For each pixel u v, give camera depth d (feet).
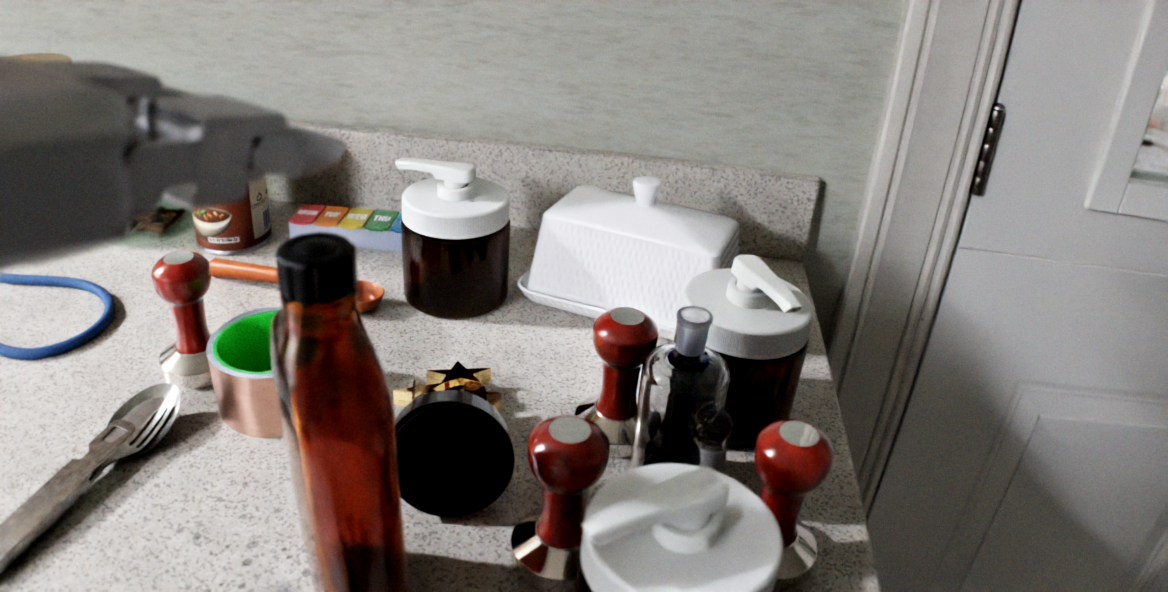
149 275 2.252
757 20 2.393
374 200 2.754
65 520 1.387
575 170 2.619
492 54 2.539
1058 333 2.749
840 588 1.426
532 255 2.562
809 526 1.571
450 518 1.524
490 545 1.471
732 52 2.448
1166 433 2.895
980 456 3.036
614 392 1.712
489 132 2.662
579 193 2.294
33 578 1.258
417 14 2.503
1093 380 2.821
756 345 1.650
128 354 1.891
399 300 2.248
